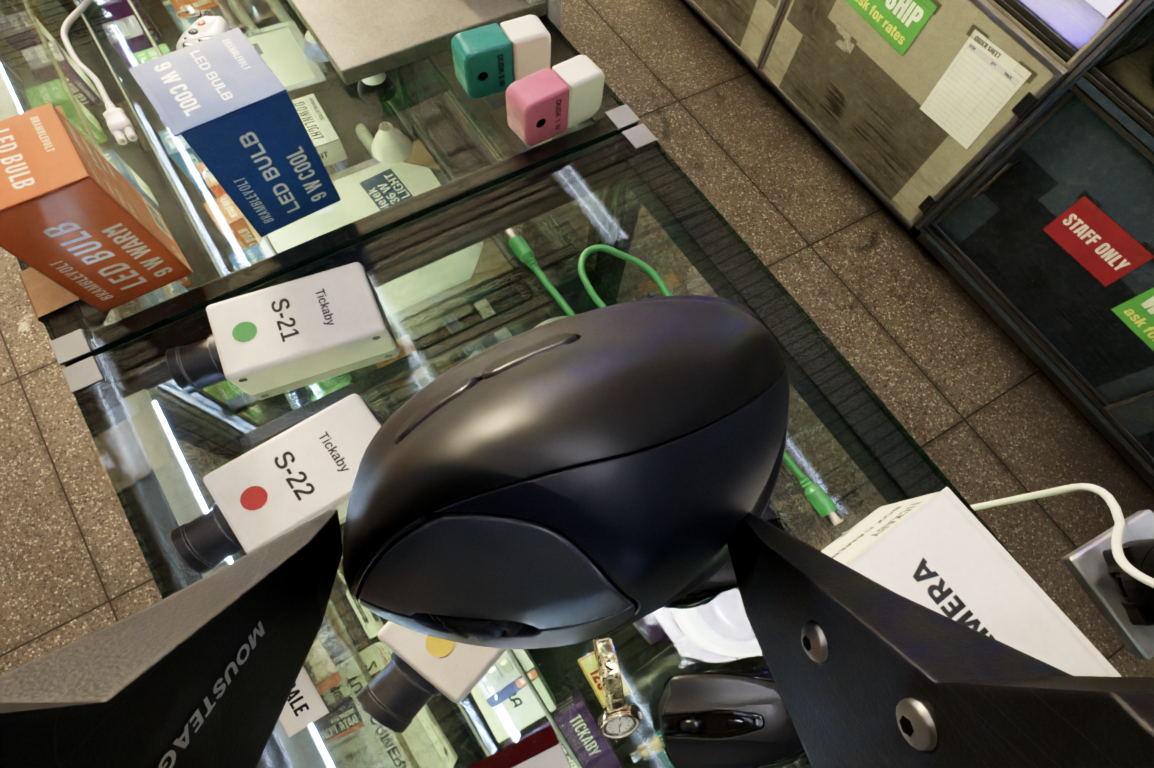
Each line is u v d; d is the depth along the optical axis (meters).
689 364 0.098
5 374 1.397
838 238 1.674
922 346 1.573
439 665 0.347
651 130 1.765
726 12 1.754
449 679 0.345
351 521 0.105
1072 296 1.376
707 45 1.899
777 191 1.717
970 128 1.330
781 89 1.735
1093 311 1.353
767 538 0.109
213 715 0.081
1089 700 0.052
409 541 0.090
